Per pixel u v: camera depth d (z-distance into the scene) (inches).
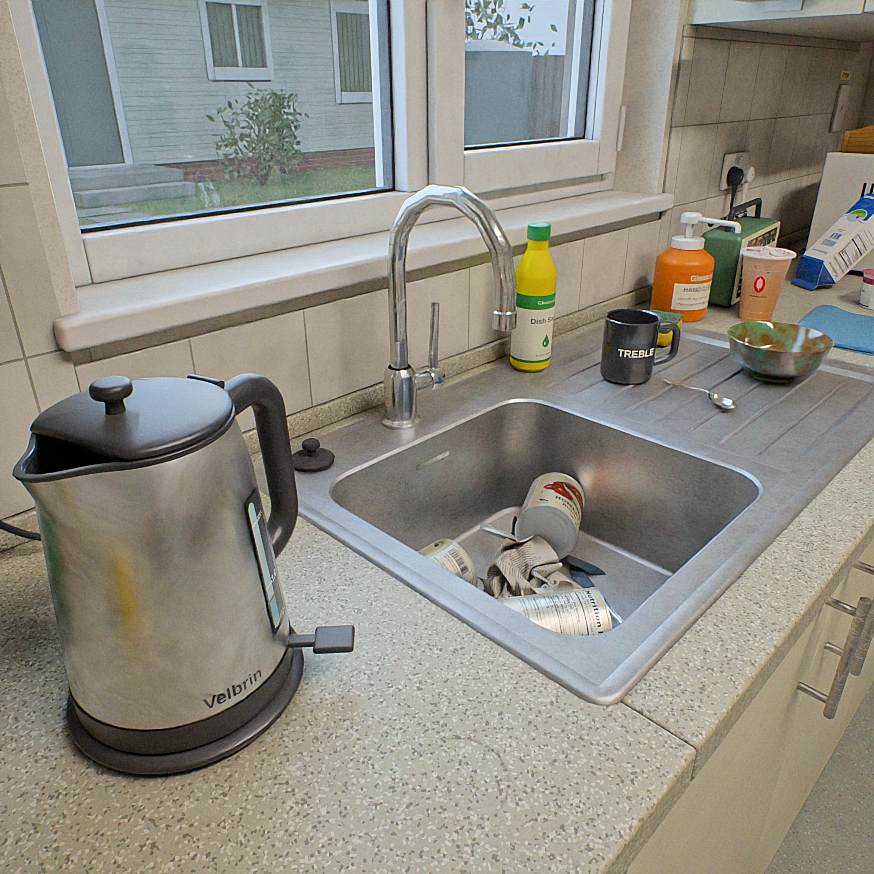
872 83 79.88
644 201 51.87
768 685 27.73
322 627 20.91
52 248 25.53
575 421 38.19
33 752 18.91
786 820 46.15
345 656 22.01
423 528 37.02
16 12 25.73
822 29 56.09
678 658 21.86
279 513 23.14
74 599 16.57
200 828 16.95
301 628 23.16
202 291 29.49
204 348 30.77
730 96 57.72
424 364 41.19
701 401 39.86
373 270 35.33
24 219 24.38
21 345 25.52
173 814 17.28
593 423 37.39
